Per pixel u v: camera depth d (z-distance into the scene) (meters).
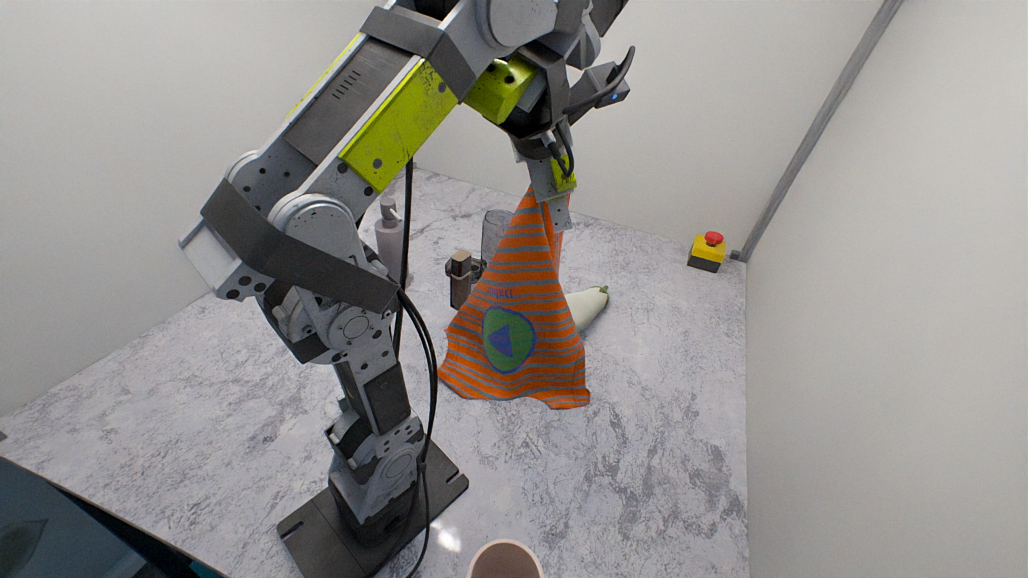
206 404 0.683
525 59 0.328
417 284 0.935
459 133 1.222
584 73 0.428
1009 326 0.333
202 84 0.738
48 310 0.651
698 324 0.914
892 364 0.433
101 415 0.659
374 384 0.383
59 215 0.627
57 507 1.223
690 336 0.884
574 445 0.679
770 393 0.682
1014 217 0.365
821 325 0.597
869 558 0.384
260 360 0.752
